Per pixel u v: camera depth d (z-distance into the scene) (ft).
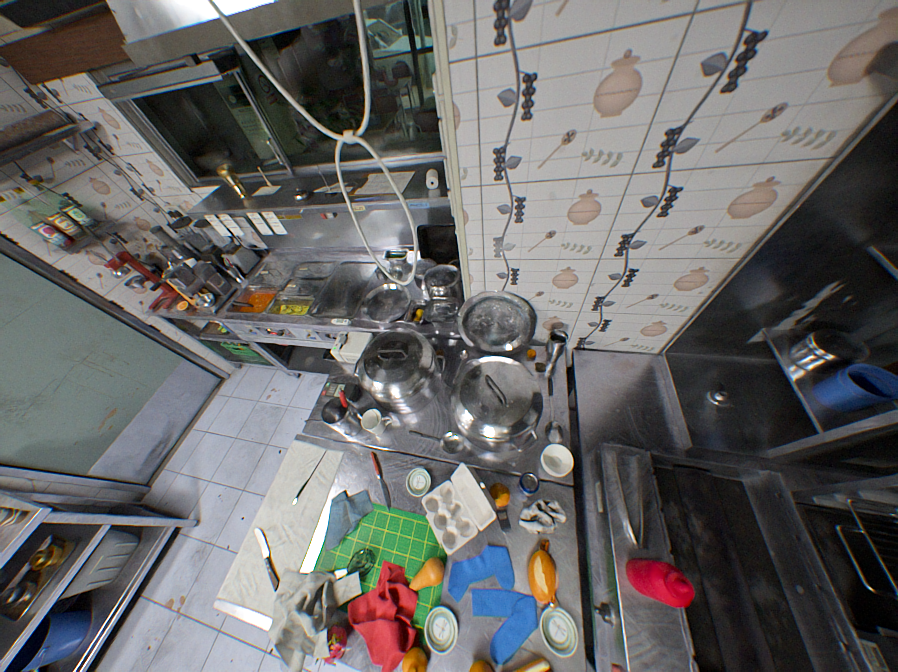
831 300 2.736
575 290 3.457
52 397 5.725
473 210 2.880
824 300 2.751
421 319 4.754
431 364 3.736
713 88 1.851
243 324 6.138
